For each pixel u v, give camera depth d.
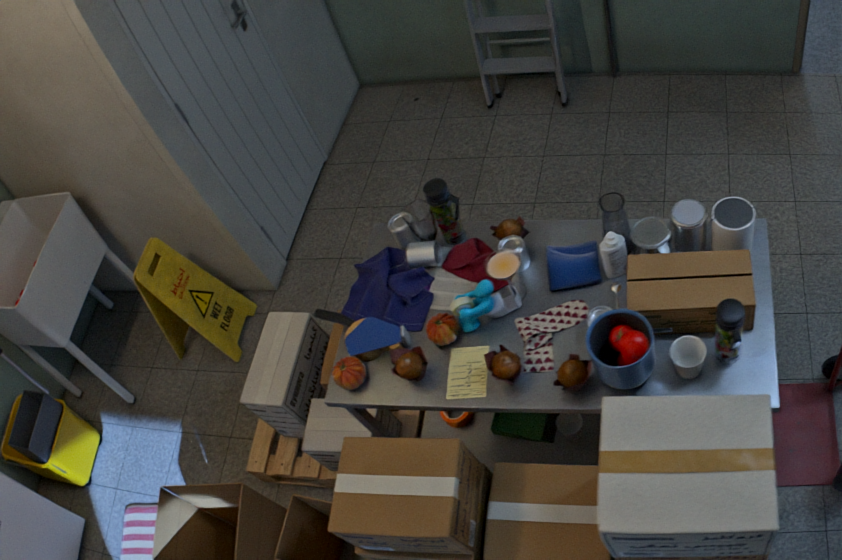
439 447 1.621
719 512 1.324
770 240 3.051
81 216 2.103
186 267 2.379
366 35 3.300
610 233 1.779
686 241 1.896
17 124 1.767
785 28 3.437
